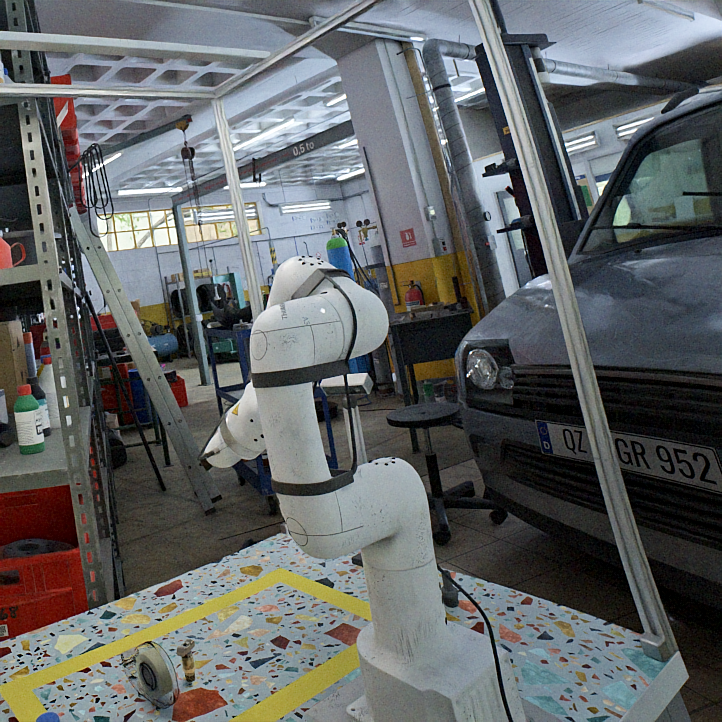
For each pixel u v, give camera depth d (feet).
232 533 9.827
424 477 10.512
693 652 5.026
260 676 2.368
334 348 2.105
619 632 2.215
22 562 3.879
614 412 5.599
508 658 1.824
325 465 1.929
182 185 43.721
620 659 2.083
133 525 11.038
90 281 41.757
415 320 12.494
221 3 14.063
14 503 6.312
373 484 1.991
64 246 6.632
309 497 1.899
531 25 18.071
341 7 15.105
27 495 6.306
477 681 1.741
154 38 15.224
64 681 2.549
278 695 2.225
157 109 26.798
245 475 11.364
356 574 3.095
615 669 2.042
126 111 26.061
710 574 4.531
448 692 1.705
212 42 15.981
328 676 2.283
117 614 3.131
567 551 6.885
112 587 4.736
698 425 4.875
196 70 21.865
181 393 23.376
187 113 26.836
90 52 3.604
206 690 2.336
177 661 2.585
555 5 16.654
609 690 1.958
